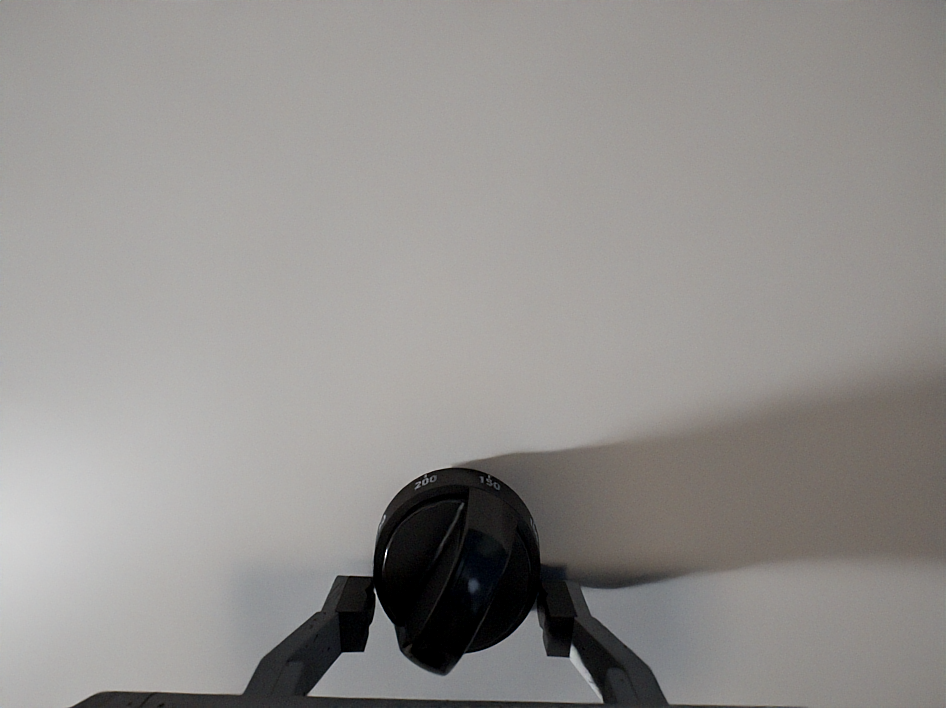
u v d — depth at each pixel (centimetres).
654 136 14.7
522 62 14.9
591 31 14.8
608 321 14.6
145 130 15.1
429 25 15.0
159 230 15.0
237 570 14.6
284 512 14.6
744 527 14.3
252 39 15.1
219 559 14.6
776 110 14.6
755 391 14.4
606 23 14.8
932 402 14.3
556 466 14.5
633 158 14.7
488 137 14.8
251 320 14.8
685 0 14.8
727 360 14.4
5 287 15.0
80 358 14.9
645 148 14.7
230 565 14.6
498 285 14.7
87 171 15.1
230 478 14.7
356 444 14.6
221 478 14.7
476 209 14.8
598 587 14.3
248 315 14.8
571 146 14.7
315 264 14.8
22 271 15.0
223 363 14.8
